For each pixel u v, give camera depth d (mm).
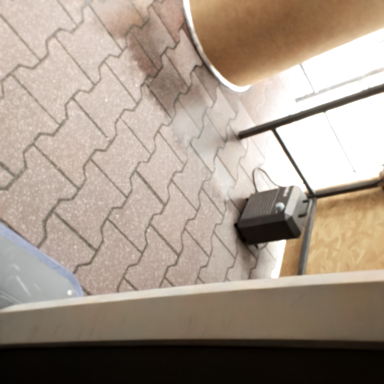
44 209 1047
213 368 347
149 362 390
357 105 3667
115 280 1176
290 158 1909
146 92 1451
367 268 1651
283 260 1911
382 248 1678
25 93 1076
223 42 1721
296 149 2414
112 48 1362
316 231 1927
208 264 1530
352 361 289
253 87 2130
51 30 1186
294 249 1922
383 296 305
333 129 2585
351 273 353
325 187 2103
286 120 1771
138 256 1262
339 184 2064
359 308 310
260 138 2080
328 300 327
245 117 1998
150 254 1306
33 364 488
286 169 2250
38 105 1098
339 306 319
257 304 361
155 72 1515
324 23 1566
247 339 344
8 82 1046
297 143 2449
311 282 350
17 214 990
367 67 4239
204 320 384
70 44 1228
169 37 1631
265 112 2186
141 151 1368
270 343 330
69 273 759
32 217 1017
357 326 302
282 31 1621
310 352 309
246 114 2013
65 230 1081
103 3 1375
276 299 354
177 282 1377
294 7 1549
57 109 1143
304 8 1541
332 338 307
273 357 323
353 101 1626
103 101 1281
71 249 1084
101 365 424
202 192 1592
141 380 382
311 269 1790
